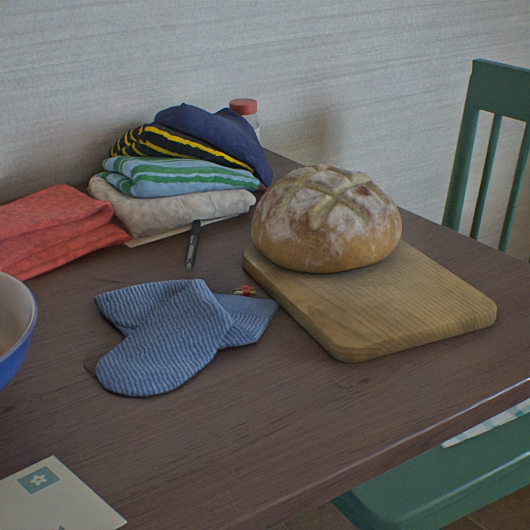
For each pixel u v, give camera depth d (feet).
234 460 2.101
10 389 2.388
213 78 4.182
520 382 2.405
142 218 3.277
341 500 3.633
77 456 2.116
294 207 2.859
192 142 3.593
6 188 3.761
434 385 2.393
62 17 3.631
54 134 3.804
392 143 5.053
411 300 2.731
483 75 4.310
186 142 3.578
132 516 1.918
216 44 4.123
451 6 4.938
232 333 2.565
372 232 2.860
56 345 2.608
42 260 3.077
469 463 3.575
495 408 2.370
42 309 2.819
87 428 2.222
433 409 2.288
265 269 2.947
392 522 3.278
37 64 3.642
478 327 2.661
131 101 3.969
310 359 2.526
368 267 2.954
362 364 2.498
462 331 2.637
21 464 2.086
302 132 4.628
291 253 2.866
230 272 3.062
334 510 5.473
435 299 2.735
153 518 1.912
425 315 2.640
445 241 3.293
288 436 2.188
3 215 3.299
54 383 2.416
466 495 3.475
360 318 2.628
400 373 2.452
